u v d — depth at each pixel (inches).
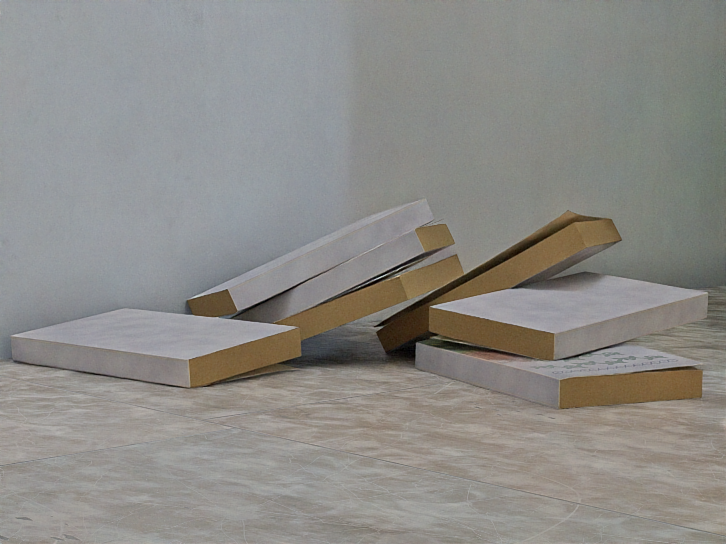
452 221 52.80
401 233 42.77
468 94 52.95
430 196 51.87
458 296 41.29
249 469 26.60
